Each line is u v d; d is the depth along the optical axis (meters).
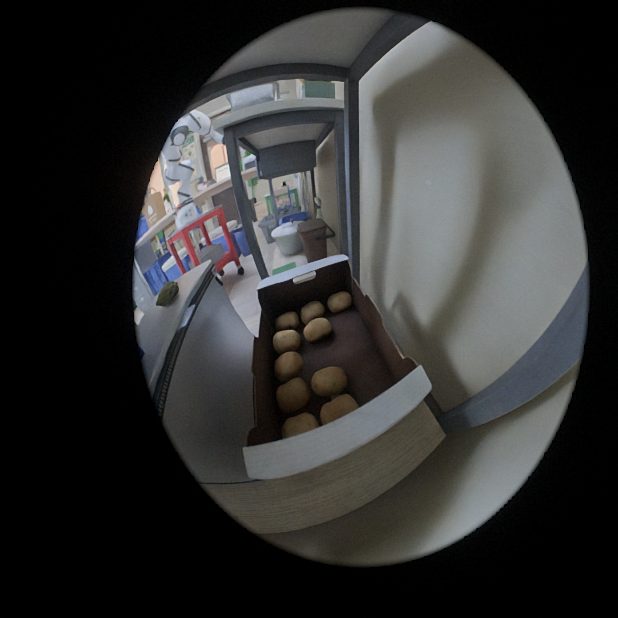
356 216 0.419
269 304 0.389
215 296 0.206
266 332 0.315
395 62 0.145
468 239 0.189
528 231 0.095
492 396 0.108
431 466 0.183
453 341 0.263
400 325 0.466
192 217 0.486
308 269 0.382
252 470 0.077
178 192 0.336
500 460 0.063
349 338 0.383
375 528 0.084
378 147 0.322
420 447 0.191
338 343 0.371
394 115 0.229
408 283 0.377
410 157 0.244
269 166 0.606
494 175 0.116
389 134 0.268
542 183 0.058
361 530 0.087
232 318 0.262
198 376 0.106
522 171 0.078
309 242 0.625
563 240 0.050
